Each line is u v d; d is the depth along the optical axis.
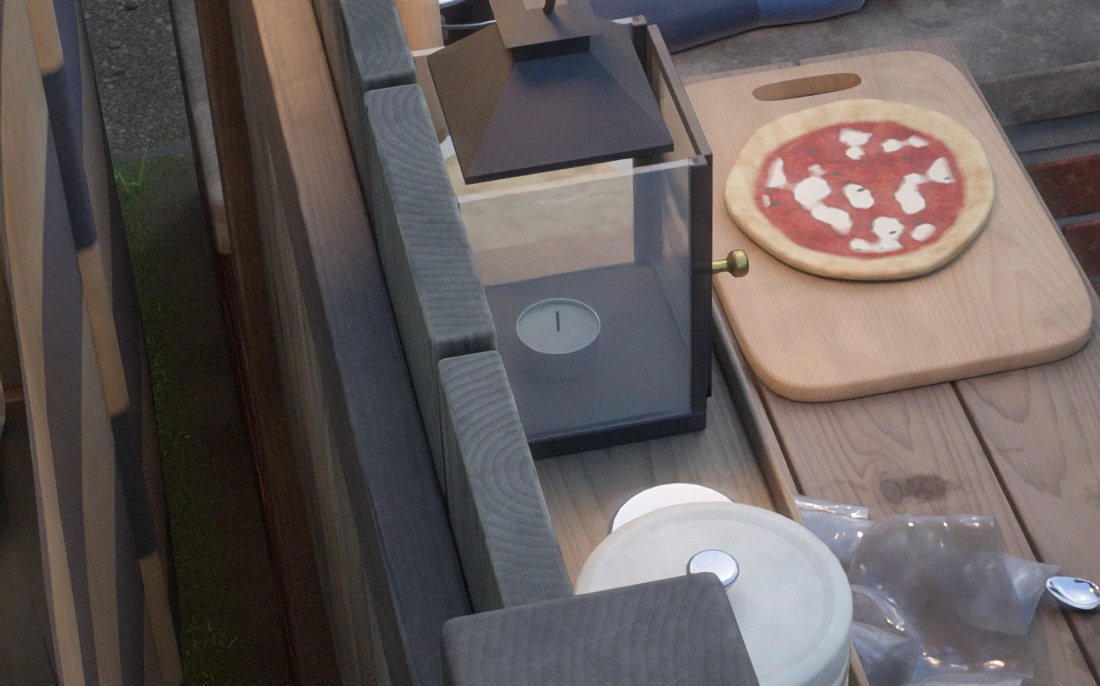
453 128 1.099
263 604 2.887
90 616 1.889
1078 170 2.330
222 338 3.215
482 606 0.733
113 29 3.711
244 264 2.018
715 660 0.620
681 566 0.944
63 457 1.890
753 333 1.837
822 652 0.911
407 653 0.746
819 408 1.804
